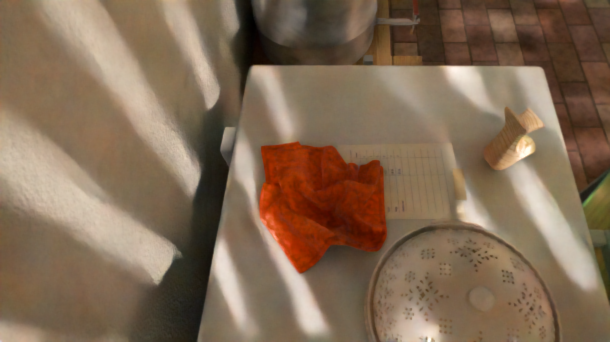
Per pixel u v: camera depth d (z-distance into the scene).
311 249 0.625
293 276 0.625
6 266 0.364
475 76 0.786
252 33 1.244
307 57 1.069
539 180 0.667
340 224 0.656
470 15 2.058
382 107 0.769
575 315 0.562
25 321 0.386
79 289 0.466
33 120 0.390
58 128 0.425
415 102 0.768
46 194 0.410
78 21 0.444
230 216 0.685
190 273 0.812
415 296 0.422
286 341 0.580
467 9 2.081
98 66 0.485
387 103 0.773
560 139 0.702
